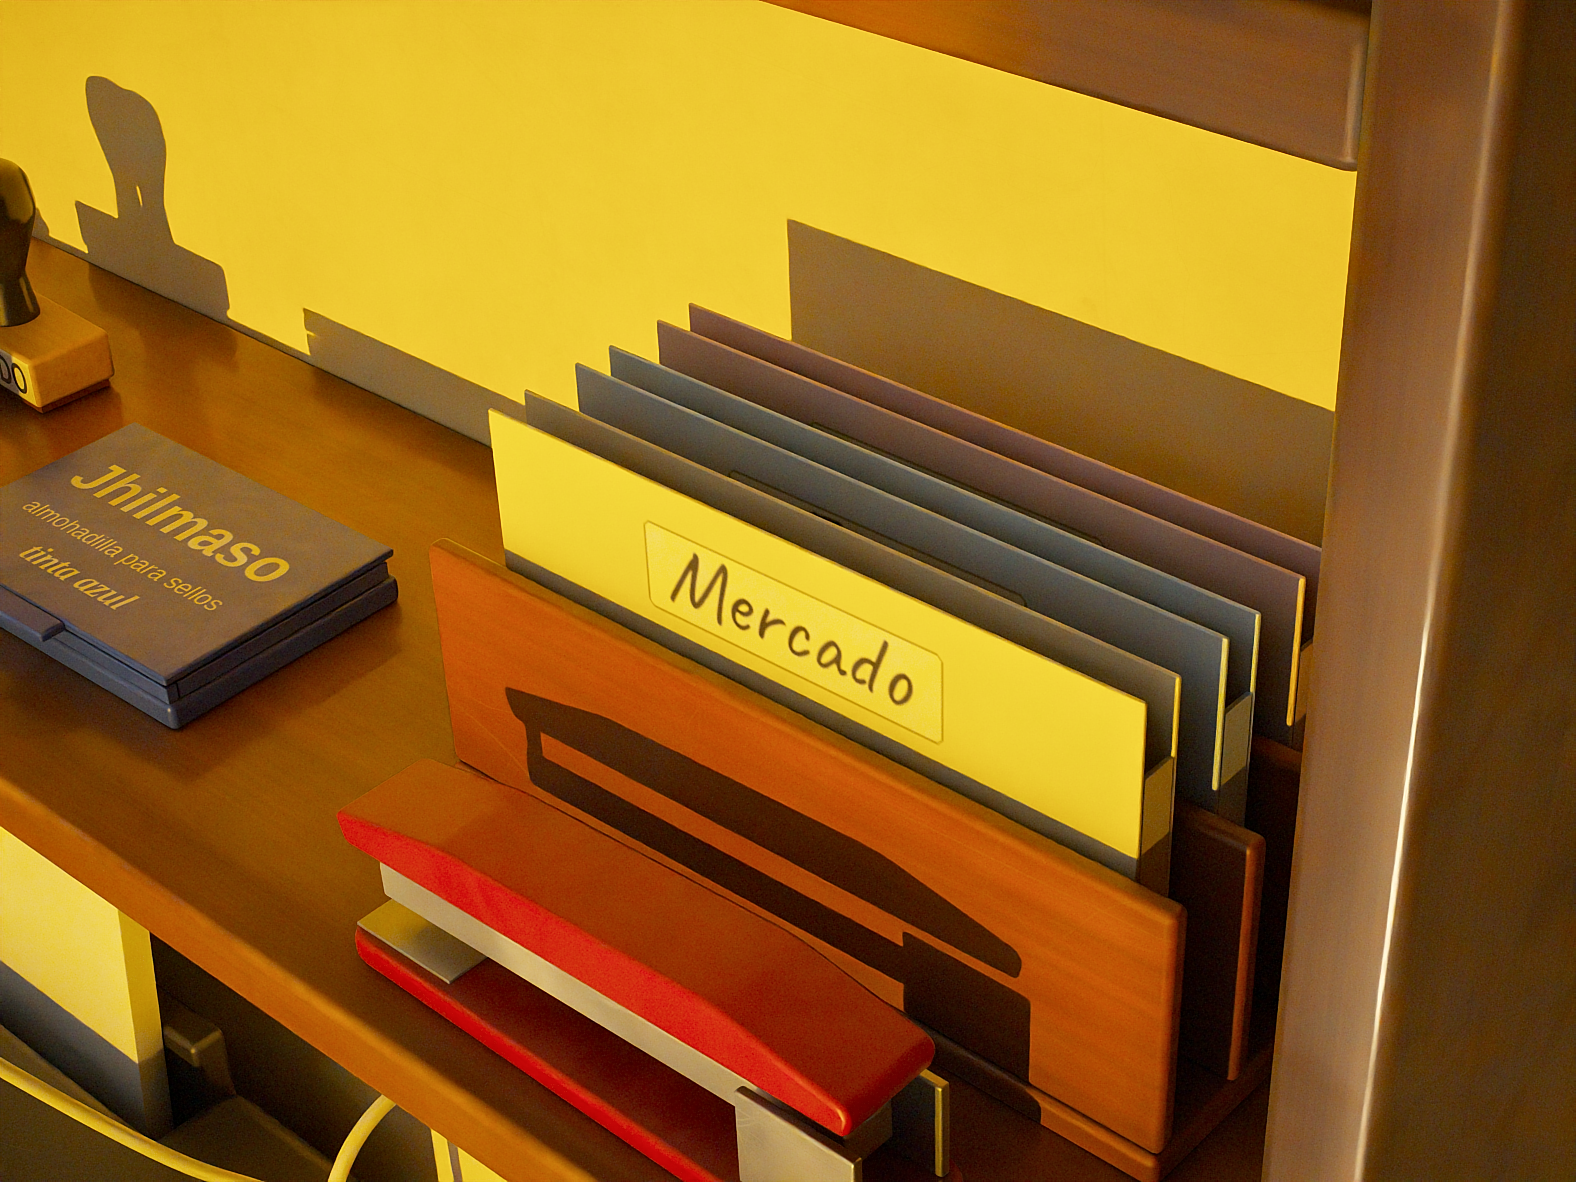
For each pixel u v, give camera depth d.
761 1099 0.474
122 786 0.612
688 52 0.614
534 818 0.522
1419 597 0.290
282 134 0.746
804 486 0.528
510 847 0.515
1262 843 0.474
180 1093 0.967
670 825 0.552
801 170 0.606
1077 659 0.473
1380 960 0.320
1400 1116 0.338
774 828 0.526
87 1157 0.907
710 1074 0.493
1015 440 0.533
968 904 0.493
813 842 0.519
